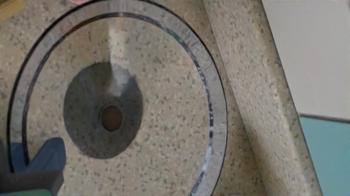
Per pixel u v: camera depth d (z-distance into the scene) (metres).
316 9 0.290
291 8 0.319
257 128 0.430
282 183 0.421
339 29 0.275
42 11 0.398
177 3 0.440
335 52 0.288
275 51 0.365
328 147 0.341
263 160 0.447
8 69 0.389
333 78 0.301
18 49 0.392
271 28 0.358
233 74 0.438
